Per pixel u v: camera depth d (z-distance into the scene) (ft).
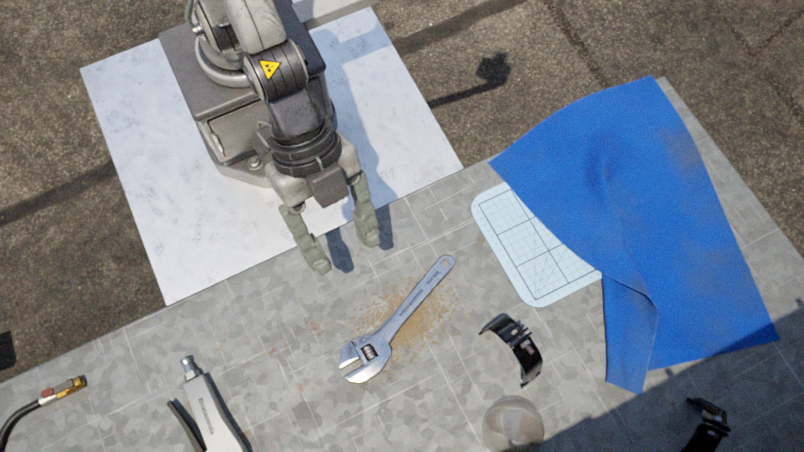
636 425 2.751
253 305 2.957
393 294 2.965
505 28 6.876
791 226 6.049
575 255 3.006
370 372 2.795
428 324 2.913
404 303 2.916
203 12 2.775
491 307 2.937
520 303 2.942
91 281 5.974
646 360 2.836
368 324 2.919
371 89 4.032
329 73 4.077
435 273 2.966
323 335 2.905
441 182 3.156
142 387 2.837
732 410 2.766
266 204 3.774
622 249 2.973
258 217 3.746
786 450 2.708
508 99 6.575
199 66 3.268
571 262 2.995
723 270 2.975
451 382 2.825
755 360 2.838
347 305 2.951
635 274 2.928
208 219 3.747
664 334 2.879
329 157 2.182
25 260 6.054
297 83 2.039
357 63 4.100
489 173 3.169
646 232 3.036
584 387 2.809
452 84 6.646
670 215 3.063
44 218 6.199
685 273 2.975
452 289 2.969
